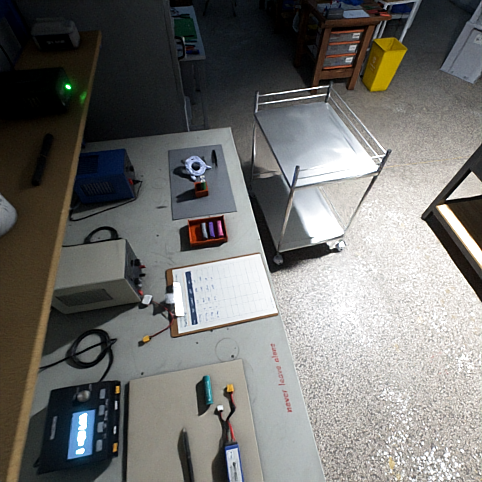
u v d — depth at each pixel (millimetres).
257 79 3352
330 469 1360
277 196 2084
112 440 640
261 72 3443
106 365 771
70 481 638
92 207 1079
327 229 1919
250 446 665
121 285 760
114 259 767
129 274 776
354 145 1534
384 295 1850
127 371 762
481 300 1832
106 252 780
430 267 1965
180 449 662
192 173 1153
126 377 754
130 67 1161
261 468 650
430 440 1423
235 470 622
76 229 1022
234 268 931
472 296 1847
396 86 3271
